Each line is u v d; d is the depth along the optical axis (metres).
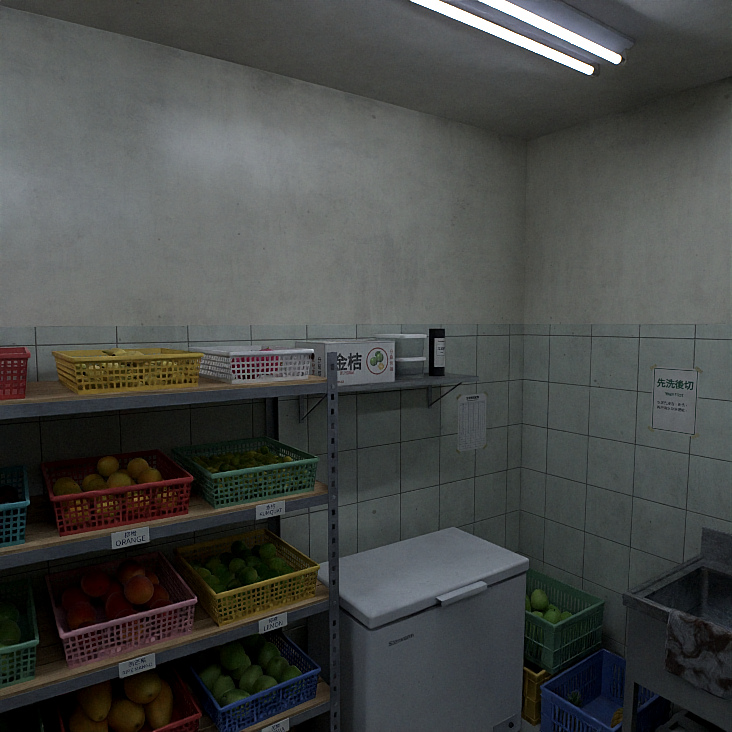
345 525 2.579
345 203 2.464
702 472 2.402
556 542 3.057
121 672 1.555
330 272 2.445
